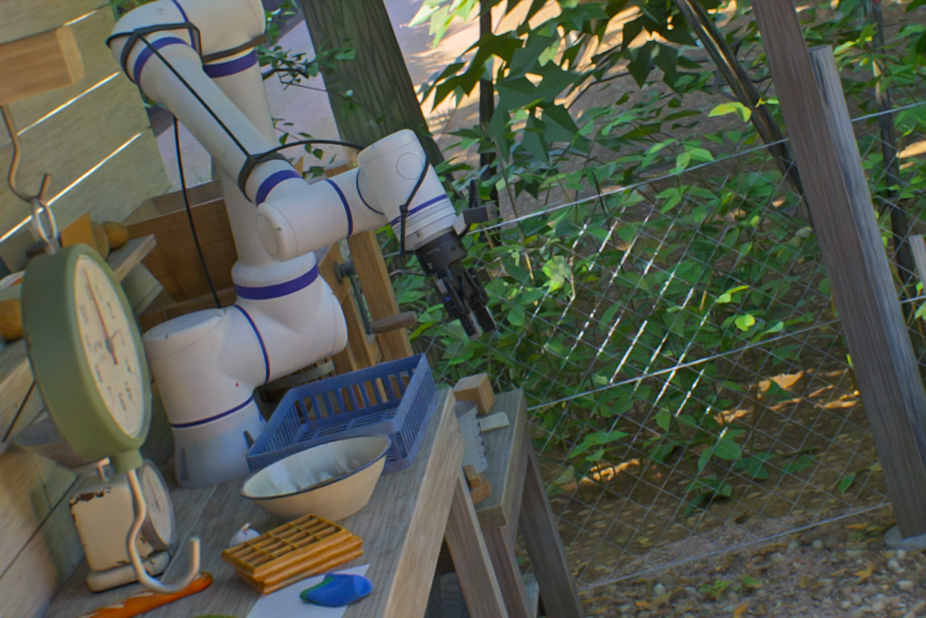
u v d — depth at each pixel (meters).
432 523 3.725
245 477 4.079
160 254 4.357
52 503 3.826
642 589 5.425
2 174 4.050
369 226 3.626
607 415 6.581
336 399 4.605
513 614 4.414
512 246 6.045
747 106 6.018
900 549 5.198
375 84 7.436
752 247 6.667
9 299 3.533
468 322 3.495
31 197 1.631
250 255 4.129
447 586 5.052
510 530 4.495
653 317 6.842
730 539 5.611
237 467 4.091
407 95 7.511
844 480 5.723
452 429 4.192
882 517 5.458
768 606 5.074
